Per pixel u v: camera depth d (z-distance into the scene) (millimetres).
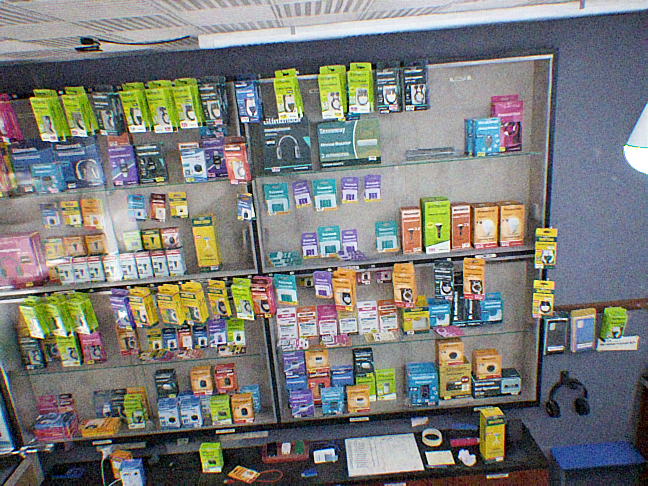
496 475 1996
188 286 1779
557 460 2200
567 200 1935
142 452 2211
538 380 1990
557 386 2112
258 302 1796
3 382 1920
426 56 1767
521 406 2023
